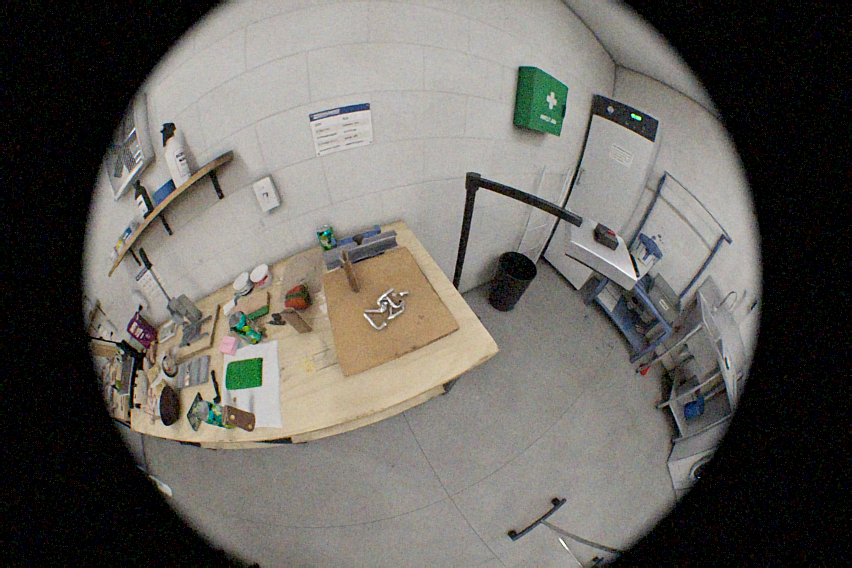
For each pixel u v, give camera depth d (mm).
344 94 421
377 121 542
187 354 351
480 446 871
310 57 266
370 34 274
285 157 478
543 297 1627
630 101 528
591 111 780
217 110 210
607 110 627
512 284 1273
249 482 459
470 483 704
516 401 1049
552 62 460
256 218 554
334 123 481
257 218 556
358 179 674
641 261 940
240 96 234
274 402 353
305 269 680
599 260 418
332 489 631
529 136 825
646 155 536
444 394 1104
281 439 629
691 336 416
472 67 470
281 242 678
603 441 674
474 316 552
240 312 408
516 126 754
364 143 582
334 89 393
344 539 353
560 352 1253
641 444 470
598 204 1121
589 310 1495
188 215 347
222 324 489
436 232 1058
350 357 382
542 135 846
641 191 861
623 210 918
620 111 533
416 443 904
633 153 632
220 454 507
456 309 569
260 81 240
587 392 988
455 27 307
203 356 374
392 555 299
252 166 427
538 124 669
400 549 346
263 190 480
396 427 972
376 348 398
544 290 1683
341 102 438
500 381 1158
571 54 394
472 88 549
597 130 811
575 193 1294
